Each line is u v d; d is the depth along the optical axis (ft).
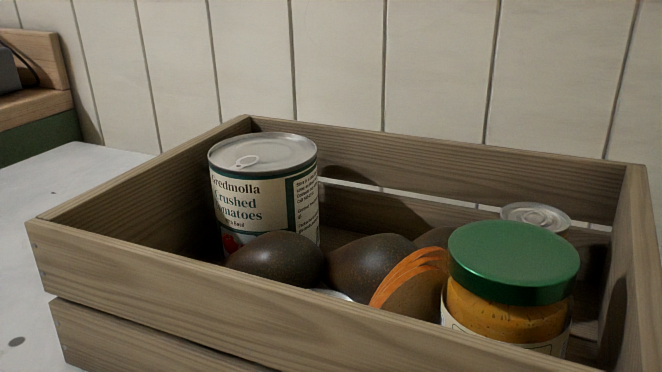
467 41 2.161
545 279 0.976
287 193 1.562
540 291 0.965
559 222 1.429
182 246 1.723
